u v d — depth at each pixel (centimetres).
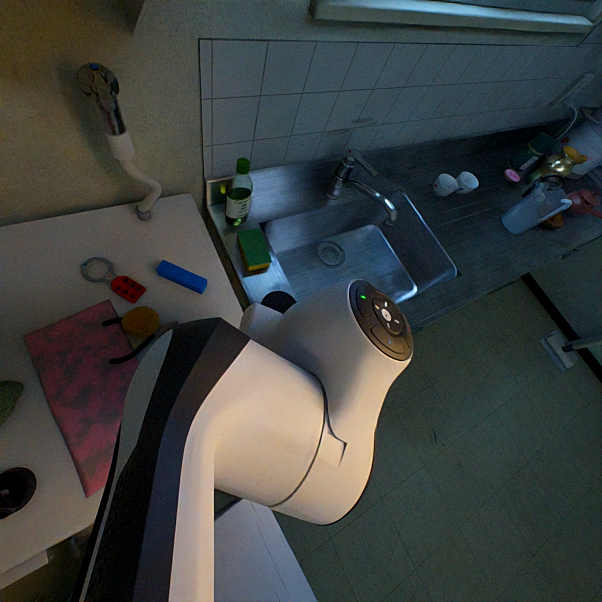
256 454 15.6
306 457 16.7
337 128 72.9
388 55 60.2
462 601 125.2
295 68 53.9
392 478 138.5
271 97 57.1
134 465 11.2
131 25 36.3
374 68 61.6
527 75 88.4
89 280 52.3
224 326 17.9
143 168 59.5
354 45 54.9
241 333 19.0
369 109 71.9
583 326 194.2
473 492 145.1
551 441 167.6
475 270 91.1
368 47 56.6
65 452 42.3
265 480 16.1
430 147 99.3
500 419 165.3
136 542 8.8
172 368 14.6
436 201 100.1
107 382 46.8
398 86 69.2
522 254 99.8
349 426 18.0
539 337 198.0
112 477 13.6
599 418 182.7
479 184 110.3
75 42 38.1
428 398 159.7
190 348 15.5
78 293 51.4
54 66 39.3
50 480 40.7
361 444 18.3
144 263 56.6
